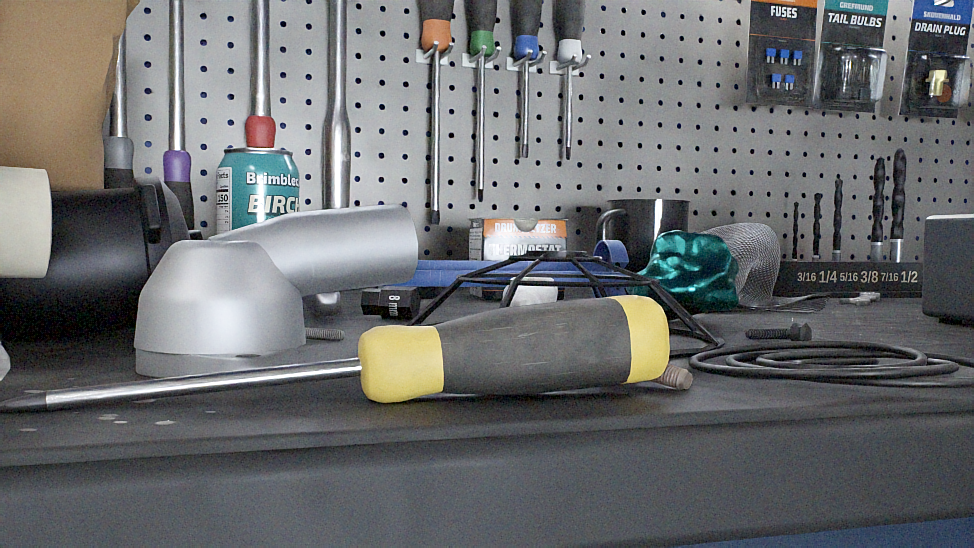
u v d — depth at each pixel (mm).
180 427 238
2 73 534
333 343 431
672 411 271
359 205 921
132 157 829
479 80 936
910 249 1151
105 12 560
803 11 1023
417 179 939
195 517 218
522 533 245
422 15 915
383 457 233
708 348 413
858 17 1051
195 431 233
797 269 867
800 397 300
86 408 262
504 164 970
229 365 305
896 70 1131
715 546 303
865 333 526
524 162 977
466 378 276
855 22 1051
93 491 210
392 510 233
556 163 1013
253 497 222
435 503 237
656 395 299
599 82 1001
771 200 1081
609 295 668
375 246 353
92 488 210
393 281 369
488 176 964
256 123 853
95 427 236
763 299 738
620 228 873
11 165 535
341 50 883
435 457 237
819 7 1090
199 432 232
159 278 321
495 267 450
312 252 341
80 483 210
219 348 313
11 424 239
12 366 343
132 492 213
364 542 231
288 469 225
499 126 966
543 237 771
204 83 867
